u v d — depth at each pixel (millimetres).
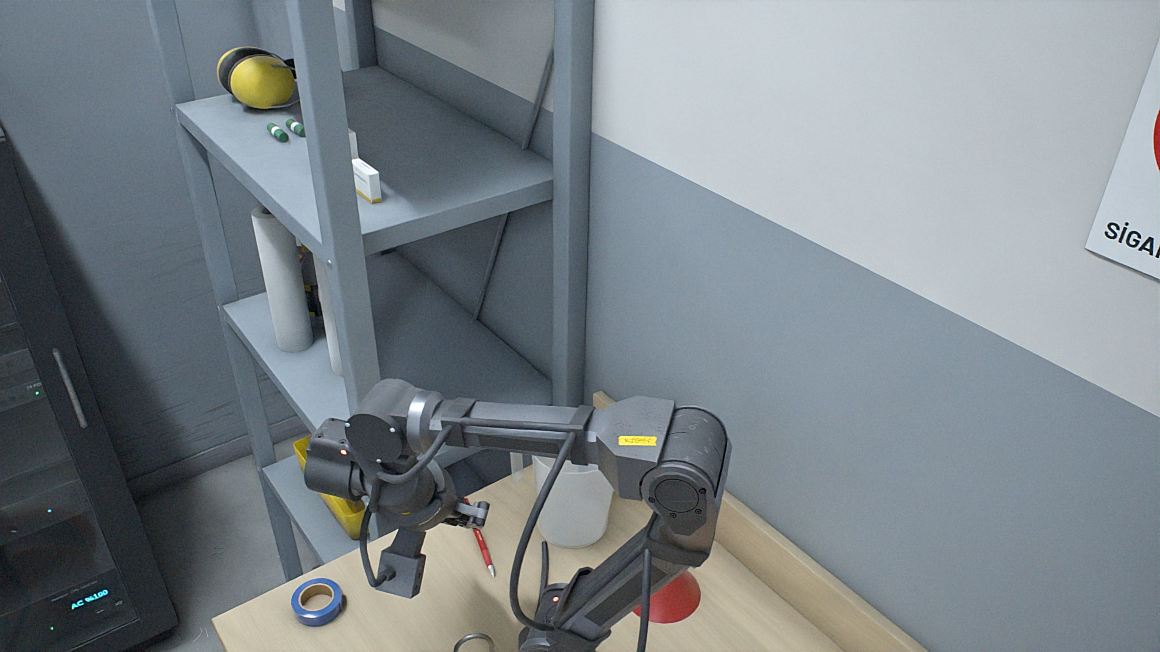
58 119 1876
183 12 1935
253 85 1317
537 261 1341
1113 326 666
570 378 1320
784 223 909
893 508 914
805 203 877
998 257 726
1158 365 647
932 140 740
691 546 734
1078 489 734
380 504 816
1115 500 709
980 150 708
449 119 1345
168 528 2330
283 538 1941
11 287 1435
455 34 1317
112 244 2071
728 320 1030
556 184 1163
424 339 1518
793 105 848
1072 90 633
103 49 1869
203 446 2481
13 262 1419
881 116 773
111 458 1689
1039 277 702
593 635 837
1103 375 684
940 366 809
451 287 1625
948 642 912
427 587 1097
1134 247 631
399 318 1571
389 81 1492
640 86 1019
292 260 1395
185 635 2050
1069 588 771
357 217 970
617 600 809
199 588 2167
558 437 726
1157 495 679
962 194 734
